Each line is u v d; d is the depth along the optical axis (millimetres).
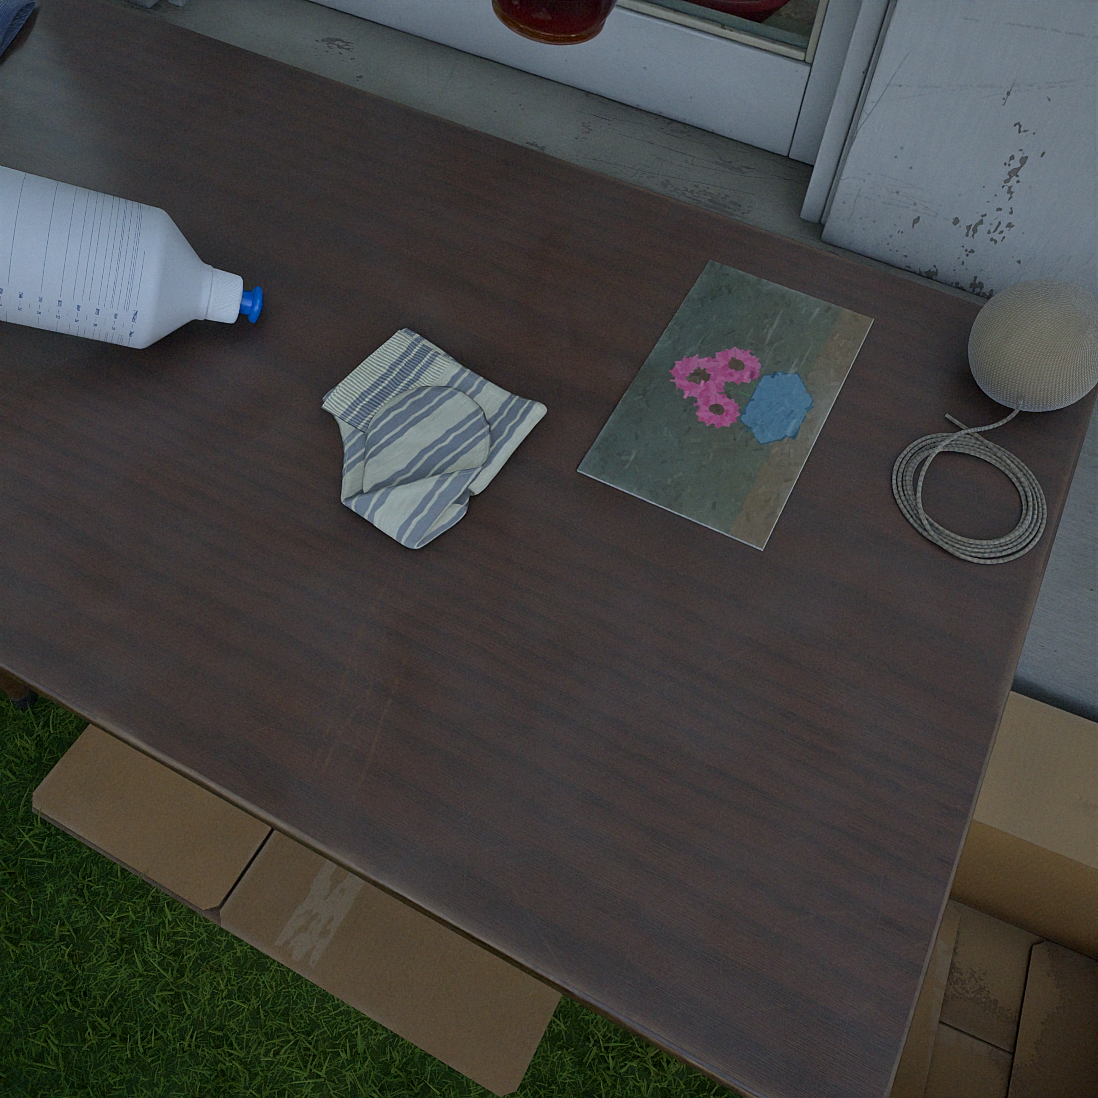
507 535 546
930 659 509
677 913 441
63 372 604
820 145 684
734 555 541
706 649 511
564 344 623
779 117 747
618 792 470
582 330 629
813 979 427
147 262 554
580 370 611
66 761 1229
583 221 684
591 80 800
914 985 426
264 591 525
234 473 566
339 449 576
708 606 524
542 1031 1067
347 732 484
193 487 560
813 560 540
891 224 683
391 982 1091
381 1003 1079
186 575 530
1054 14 539
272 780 471
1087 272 642
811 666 506
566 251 668
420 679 499
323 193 696
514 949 432
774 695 498
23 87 756
